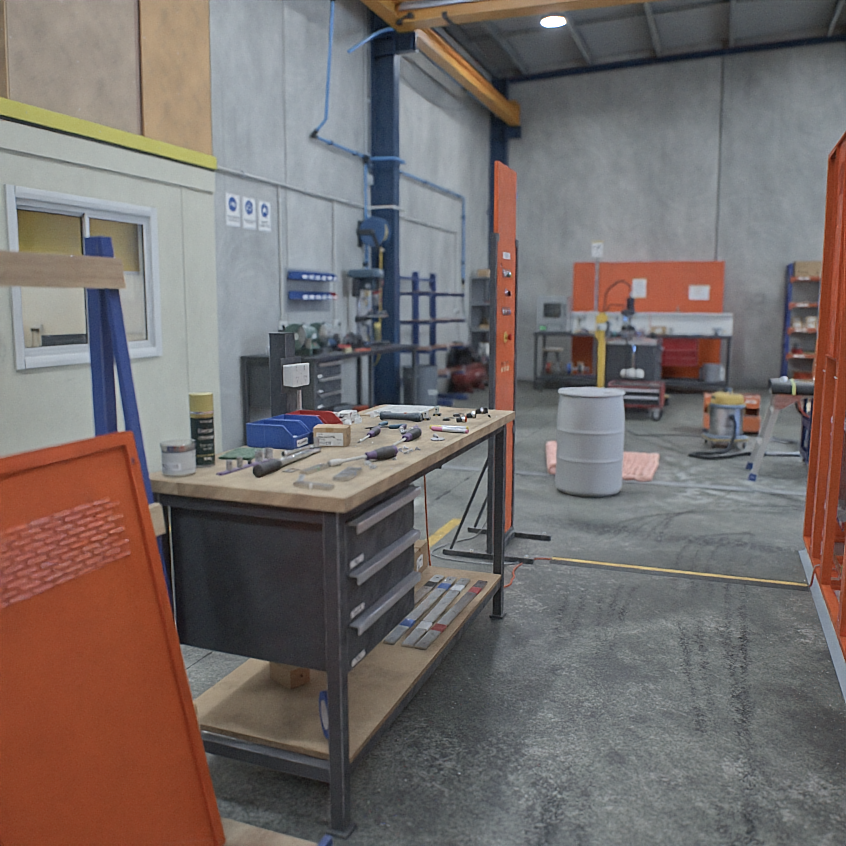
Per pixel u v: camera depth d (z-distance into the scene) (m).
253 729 2.104
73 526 1.566
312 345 6.826
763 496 5.518
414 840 1.951
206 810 1.796
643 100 12.696
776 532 4.635
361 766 2.275
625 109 12.813
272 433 2.404
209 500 1.965
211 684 2.768
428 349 9.818
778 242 12.290
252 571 1.996
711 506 5.247
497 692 2.722
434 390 9.250
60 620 1.504
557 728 2.484
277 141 7.135
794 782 2.175
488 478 4.101
